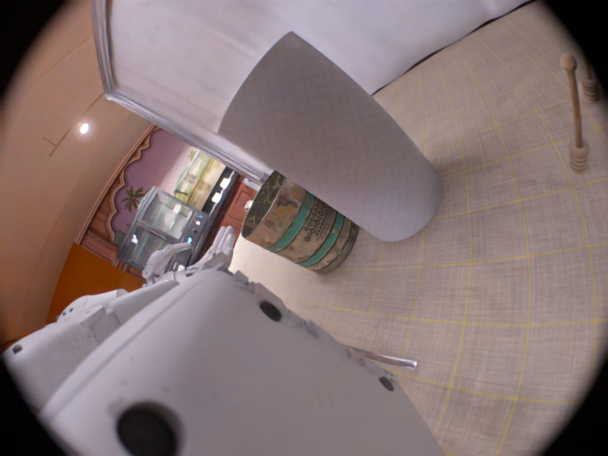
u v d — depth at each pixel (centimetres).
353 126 16.1
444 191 22.1
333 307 28.8
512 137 15.9
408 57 39.5
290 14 37.2
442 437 9.9
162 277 26.0
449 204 20.9
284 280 44.0
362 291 26.1
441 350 14.7
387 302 22.2
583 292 6.7
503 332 11.1
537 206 12.1
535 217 12.1
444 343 14.8
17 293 72.1
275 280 47.4
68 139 95.8
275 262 51.9
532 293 10.4
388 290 22.9
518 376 8.4
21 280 77.4
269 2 34.8
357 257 29.8
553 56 10.6
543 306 9.2
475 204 18.0
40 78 42.8
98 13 28.7
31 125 53.5
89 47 64.0
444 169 23.3
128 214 206.1
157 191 178.1
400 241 24.8
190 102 73.2
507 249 13.6
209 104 72.6
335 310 28.2
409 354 16.9
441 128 26.2
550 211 10.9
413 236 23.5
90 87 89.6
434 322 16.7
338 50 43.9
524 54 14.9
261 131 15.8
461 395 11.1
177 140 252.9
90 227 175.9
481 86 21.4
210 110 75.1
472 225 17.6
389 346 19.1
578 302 6.8
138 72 59.6
